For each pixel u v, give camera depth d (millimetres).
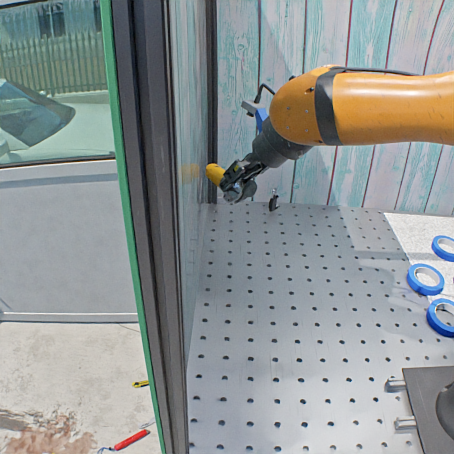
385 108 420
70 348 1981
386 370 742
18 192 1628
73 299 2013
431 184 1168
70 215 1703
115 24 195
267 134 687
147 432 1573
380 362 761
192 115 671
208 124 1140
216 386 750
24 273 1908
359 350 794
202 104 902
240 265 1047
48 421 1626
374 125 440
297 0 901
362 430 638
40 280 1935
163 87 216
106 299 2010
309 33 954
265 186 1273
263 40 989
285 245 1110
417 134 419
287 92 499
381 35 916
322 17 919
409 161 1135
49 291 1980
